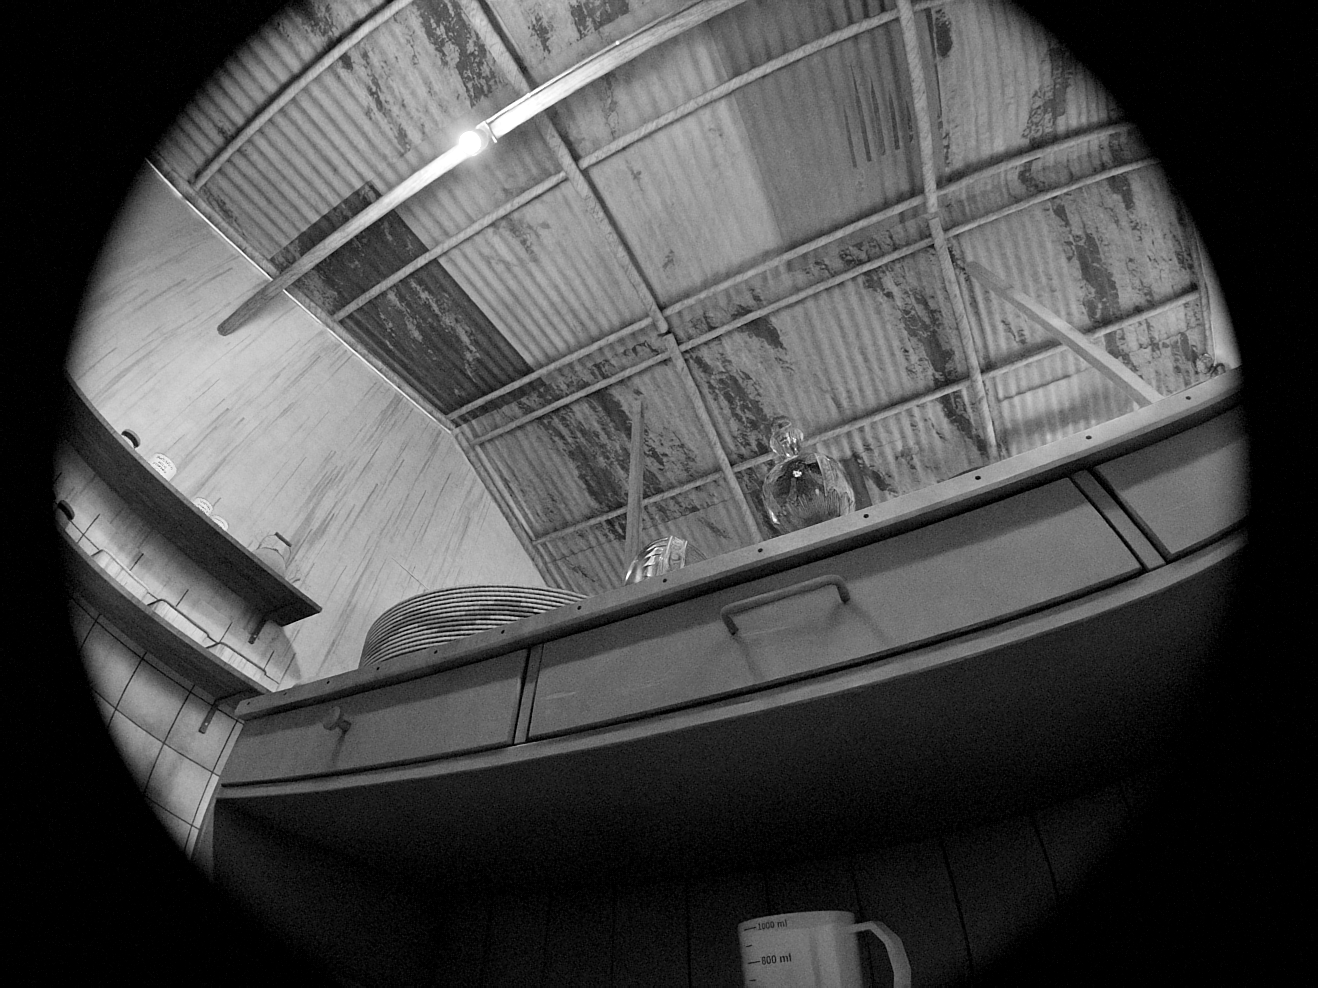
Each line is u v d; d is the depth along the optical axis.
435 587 2.856
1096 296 2.709
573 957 0.808
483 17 1.738
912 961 0.611
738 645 0.487
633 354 3.210
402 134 2.128
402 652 0.703
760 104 2.190
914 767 0.526
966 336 2.809
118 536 1.474
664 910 0.812
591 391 3.292
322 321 2.667
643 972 0.750
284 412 2.310
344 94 1.953
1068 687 0.428
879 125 2.301
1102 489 0.424
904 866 0.710
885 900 0.688
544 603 0.735
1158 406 0.426
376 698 0.671
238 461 2.015
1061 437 3.081
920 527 0.494
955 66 2.088
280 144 2.046
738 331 3.089
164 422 1.756
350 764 0.601
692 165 2.397
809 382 3.152
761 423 3.313
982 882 0.644
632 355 3.217
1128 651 0.395
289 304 2.526
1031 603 0.386
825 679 0.429
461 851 0.742
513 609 0.721
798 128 2.292
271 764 0.668
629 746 0.477
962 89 2.182
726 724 0.449
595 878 0.832
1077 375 2.912
